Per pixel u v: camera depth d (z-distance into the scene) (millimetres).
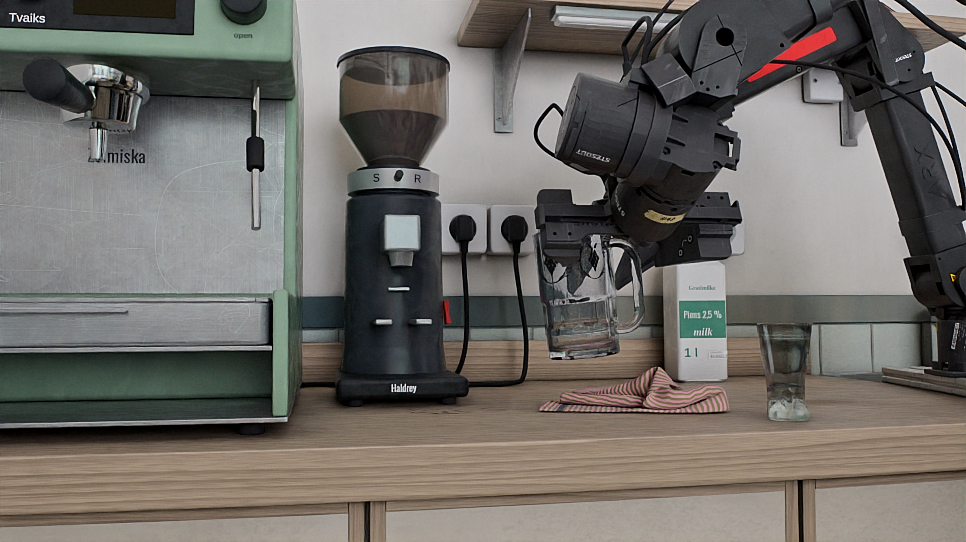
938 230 948
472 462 620
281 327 658
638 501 673
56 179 790
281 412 654
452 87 1252
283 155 831
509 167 1261
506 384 1136
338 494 600
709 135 576
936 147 953
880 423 707
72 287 787
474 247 1195
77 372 785
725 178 1326
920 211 951
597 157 570
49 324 626
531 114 1273
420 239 974
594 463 637
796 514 697
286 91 801
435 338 984
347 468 603
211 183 816
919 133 951
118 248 797
